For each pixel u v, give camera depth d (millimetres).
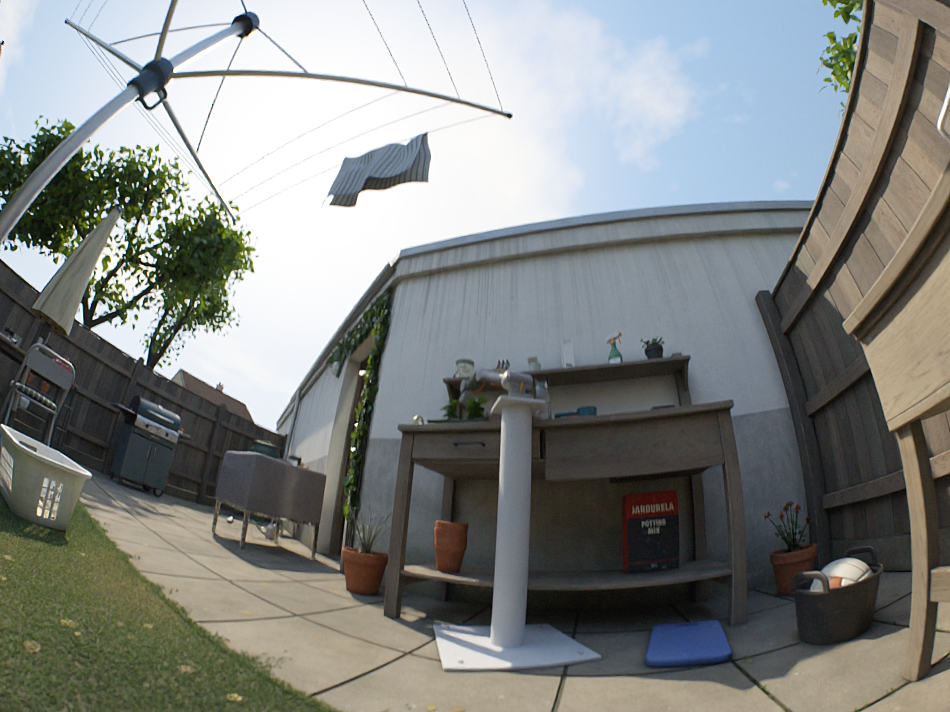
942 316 206
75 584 364
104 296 4974
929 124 293
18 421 1637
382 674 611
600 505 1641
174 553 1115
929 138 317
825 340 1207
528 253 2574
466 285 2663
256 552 1900
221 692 323
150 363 7889
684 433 1171
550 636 970
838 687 193
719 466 1509
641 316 2082
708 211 2197
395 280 2943
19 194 234
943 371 207
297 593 1208
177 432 3381
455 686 590
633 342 2019
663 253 2249
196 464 4212
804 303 1332
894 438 685
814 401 1278
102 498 1448
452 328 2503
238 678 397
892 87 368
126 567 660
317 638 760
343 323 3853
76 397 2506
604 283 2287
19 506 426
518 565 1009
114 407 3028
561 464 1278
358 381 3590
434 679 621
